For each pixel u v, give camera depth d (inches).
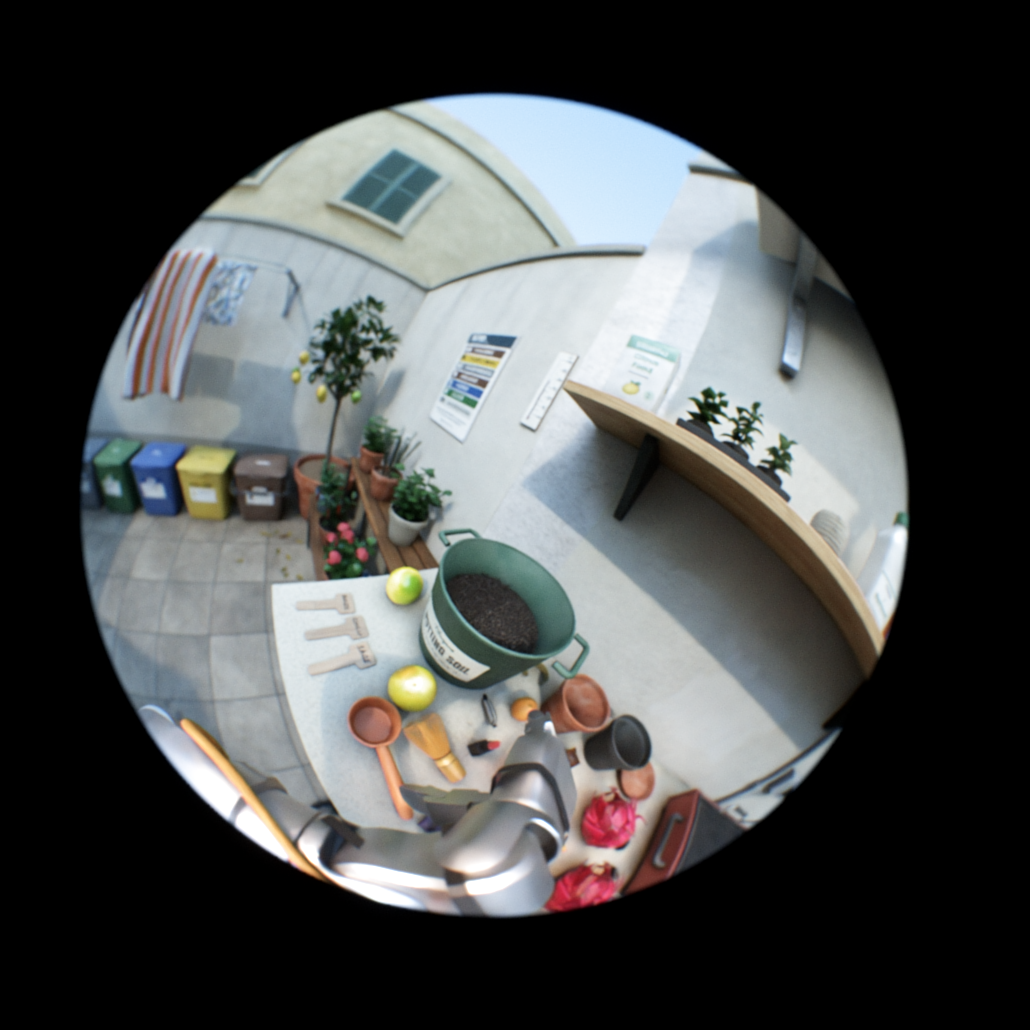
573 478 20.06
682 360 12.88
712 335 10.52
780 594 7.38
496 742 8.12
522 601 18.43
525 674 16.01
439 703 11.37
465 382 31.19
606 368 17.72
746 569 9.75
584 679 14.10
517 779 2.92
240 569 30.76
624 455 16.92
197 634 14.43
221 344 21.91
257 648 22.50
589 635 17.71
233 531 35.27
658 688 12.53
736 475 6.66
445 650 11.57
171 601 12.81
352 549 26.92
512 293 26.17
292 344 36.68
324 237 21.26
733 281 7.14
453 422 32.29
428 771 6.94
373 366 56.02
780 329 5.56
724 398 10.89
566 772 3.47
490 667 10.55
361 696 9.33
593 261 17.09
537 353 23.06
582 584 18.79
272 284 22.23
